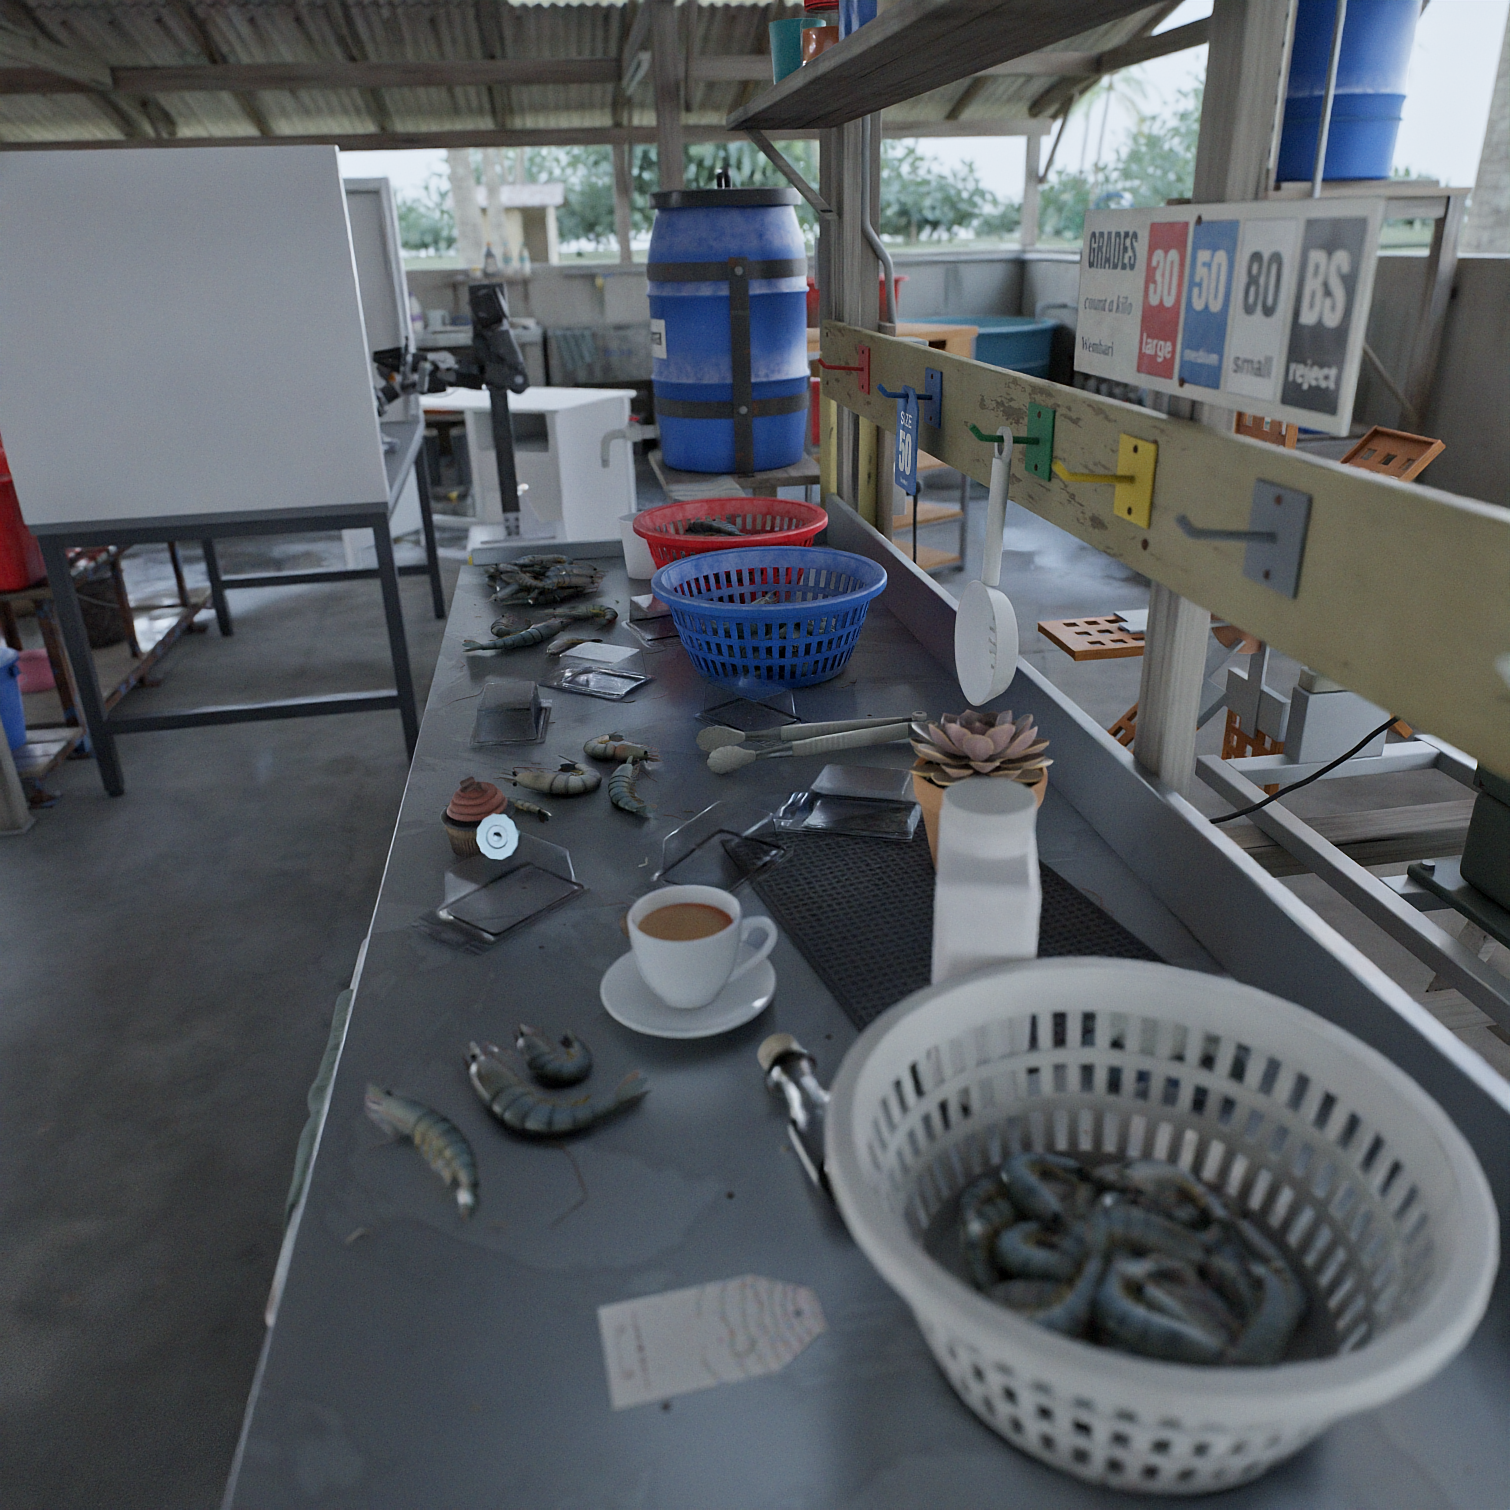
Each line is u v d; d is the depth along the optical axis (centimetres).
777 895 100.2
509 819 98.8
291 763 346.6
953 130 813.6
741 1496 52.9
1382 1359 44.4
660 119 464.4
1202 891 91.0
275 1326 62.0
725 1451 54.9
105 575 412.5
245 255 283.1
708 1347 60.0
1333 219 70.7
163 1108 208.9
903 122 806.9
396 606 322.7
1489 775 129.3
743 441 233.6
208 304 285.6
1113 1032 79.4
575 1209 68.9
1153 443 91.0
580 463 492.4
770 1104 76.6
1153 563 93.0
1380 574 67.0
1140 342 95.3
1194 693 97.1
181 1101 210.5
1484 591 59.4
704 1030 81.3
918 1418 56.2
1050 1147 69.5
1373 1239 57.7
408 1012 87.0
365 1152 73.7
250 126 764.9
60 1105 210.4
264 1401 58.0
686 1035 81.0
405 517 573.1
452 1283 64.2
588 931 96.4
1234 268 81.4
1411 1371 44.4
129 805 323.6
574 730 135.7
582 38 675.8
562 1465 54.5
